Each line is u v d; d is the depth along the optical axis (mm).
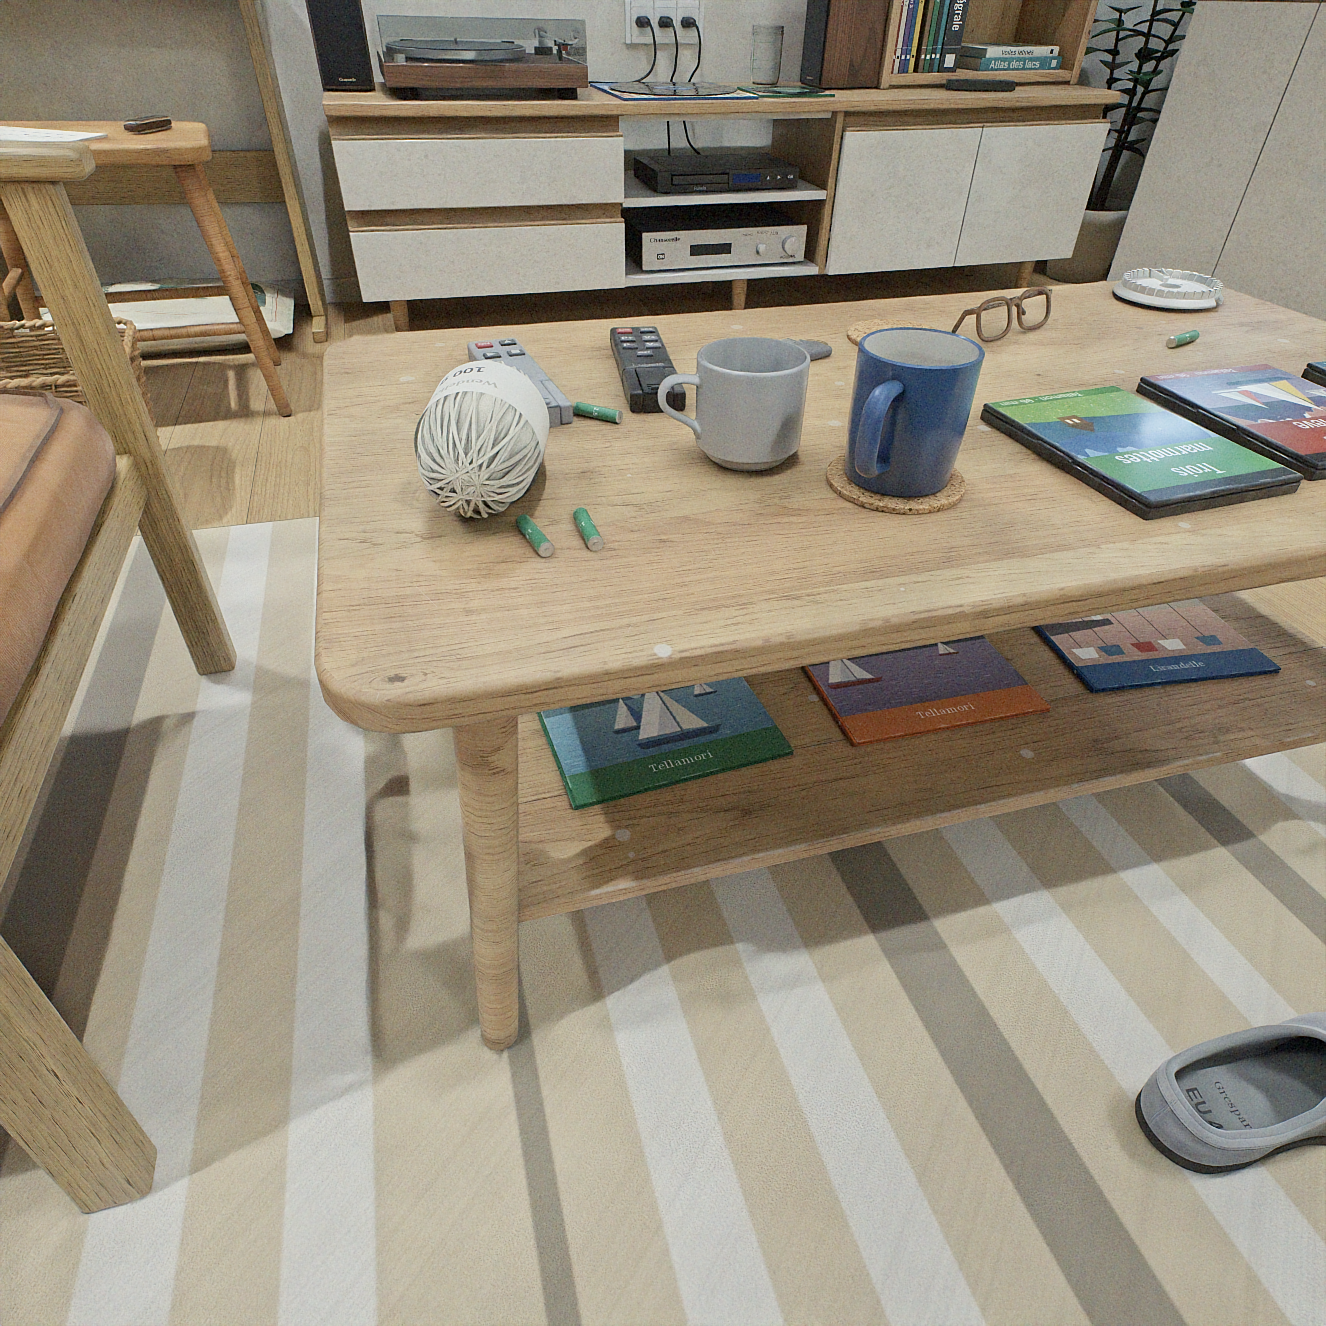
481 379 568
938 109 2124
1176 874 896
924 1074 725
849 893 867
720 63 2352
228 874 873
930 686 882
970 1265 620
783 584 533
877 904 858
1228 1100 703
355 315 2329
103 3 1961
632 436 704
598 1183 655
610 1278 609
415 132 1889
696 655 480
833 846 735
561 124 1956
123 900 847
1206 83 2099
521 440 559
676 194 2113
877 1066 730
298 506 1490
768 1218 640
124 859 886
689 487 635
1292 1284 619
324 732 1038
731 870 715
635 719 834
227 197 2179
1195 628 972
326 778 978
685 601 517
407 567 540
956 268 2838
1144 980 799
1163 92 2631
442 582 528
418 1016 757
